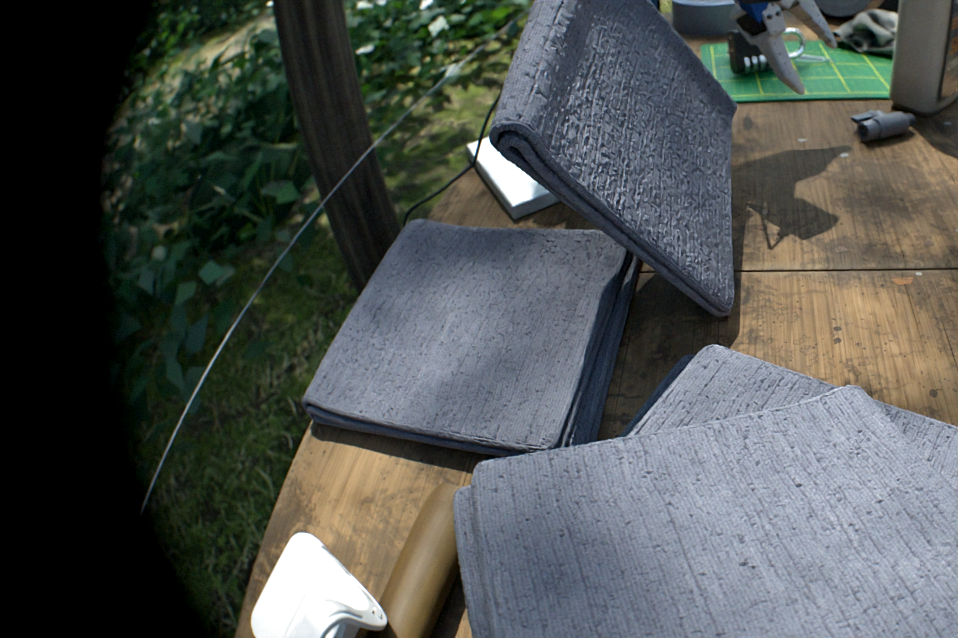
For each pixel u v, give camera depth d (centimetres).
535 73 27.8
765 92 71.4
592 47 33.8
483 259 42.6
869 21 83.2
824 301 42.9
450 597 24.2
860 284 44.4
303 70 46.2
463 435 30.2
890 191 54.7
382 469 29.6
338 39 47.9
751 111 67.8
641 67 38.5
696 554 22.0
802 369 37.9
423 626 20.8
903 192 54.7
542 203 51.3
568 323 37.7
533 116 26.6
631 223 32.4
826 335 40.3
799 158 59.1
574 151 29.7
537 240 44.0
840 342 39.8
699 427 28.2
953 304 42.9
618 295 41.3
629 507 23.7
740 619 19.7
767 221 50.5
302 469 28.4
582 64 32.3
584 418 32.9
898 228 50.1
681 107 42.2
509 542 21.0
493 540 20.9
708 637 18.8
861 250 47.7
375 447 30.8
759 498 24.9
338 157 53.0
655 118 38.3
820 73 77.0
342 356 33.4
